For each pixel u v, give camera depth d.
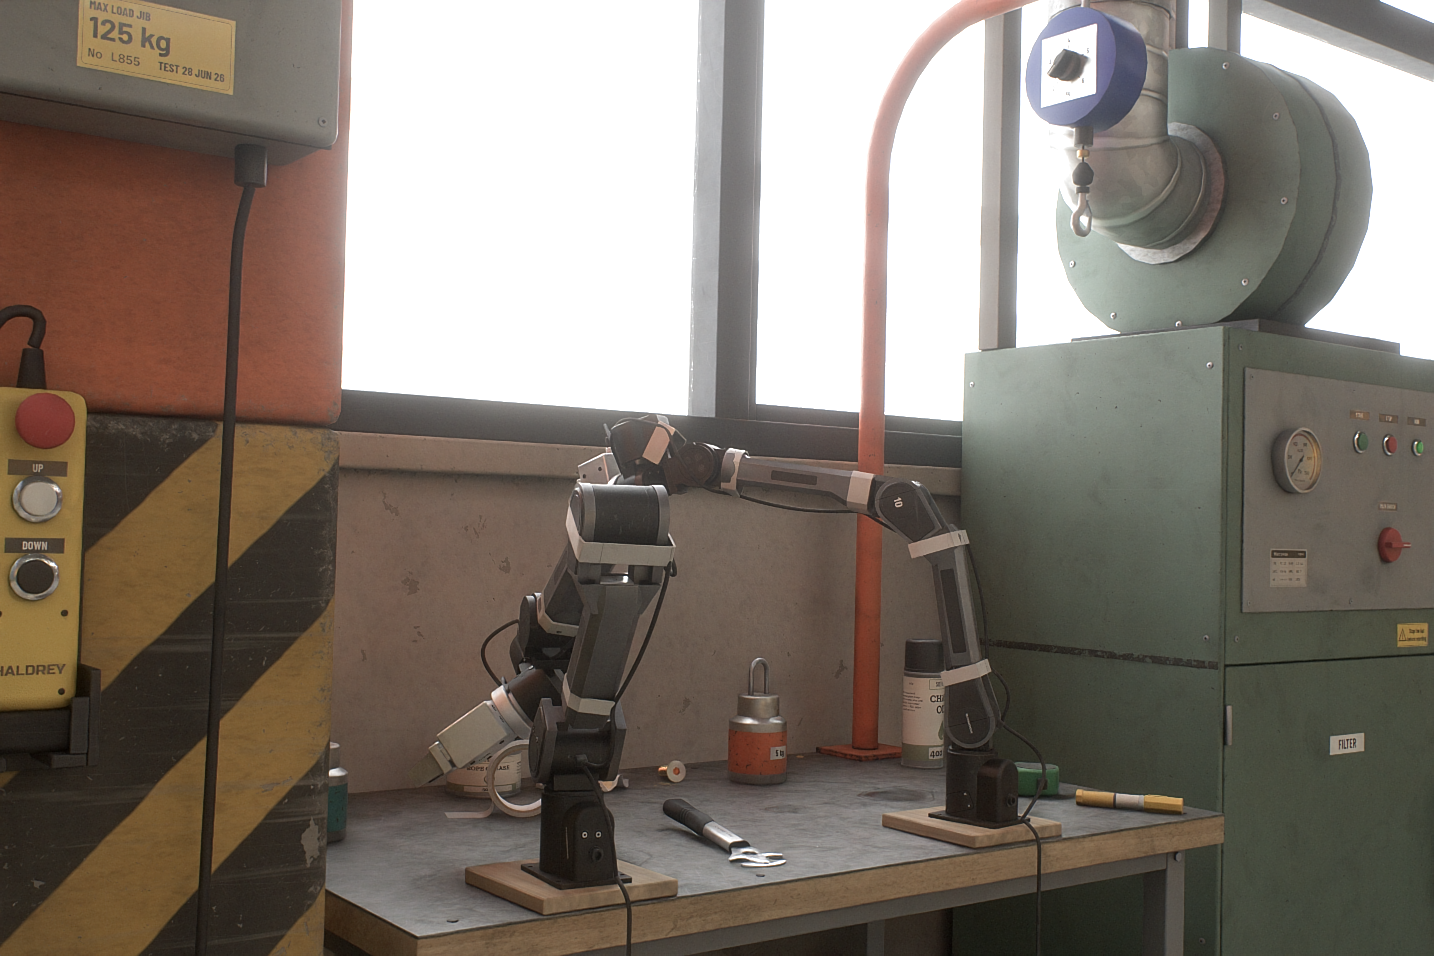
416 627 2.189
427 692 2.198
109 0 1.083
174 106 1.110
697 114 2.572
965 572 1.925
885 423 2.749
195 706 1.223
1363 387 2.578
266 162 1.201
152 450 1.205
